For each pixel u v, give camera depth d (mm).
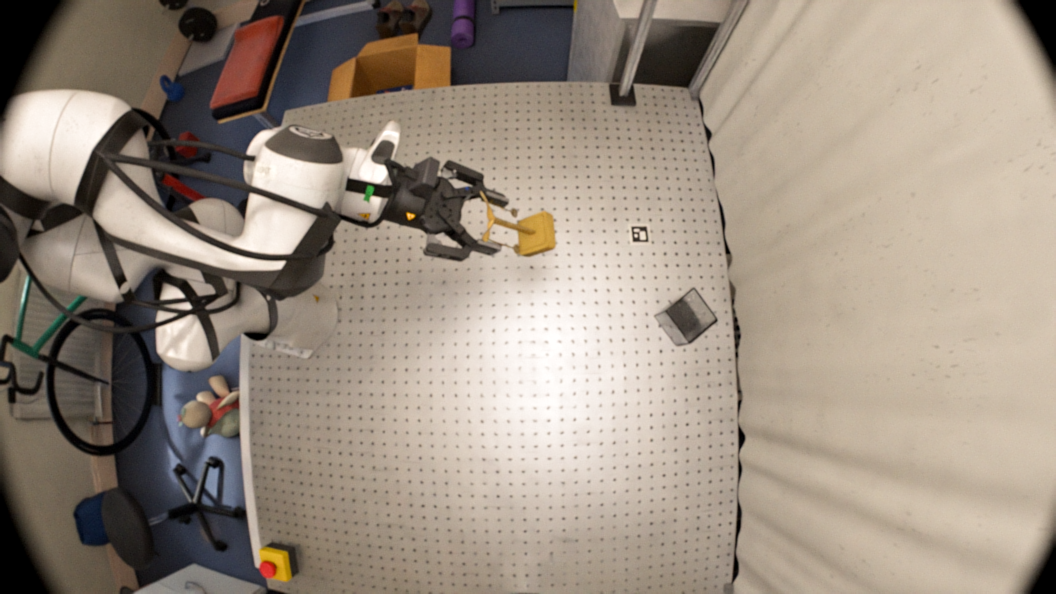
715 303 801
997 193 206
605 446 756
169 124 1704
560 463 750
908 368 339
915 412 326
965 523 219
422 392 771
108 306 1470
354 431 756
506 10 1779
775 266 641
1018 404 185
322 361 778
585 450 755
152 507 1358
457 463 749
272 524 718
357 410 763
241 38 1240
